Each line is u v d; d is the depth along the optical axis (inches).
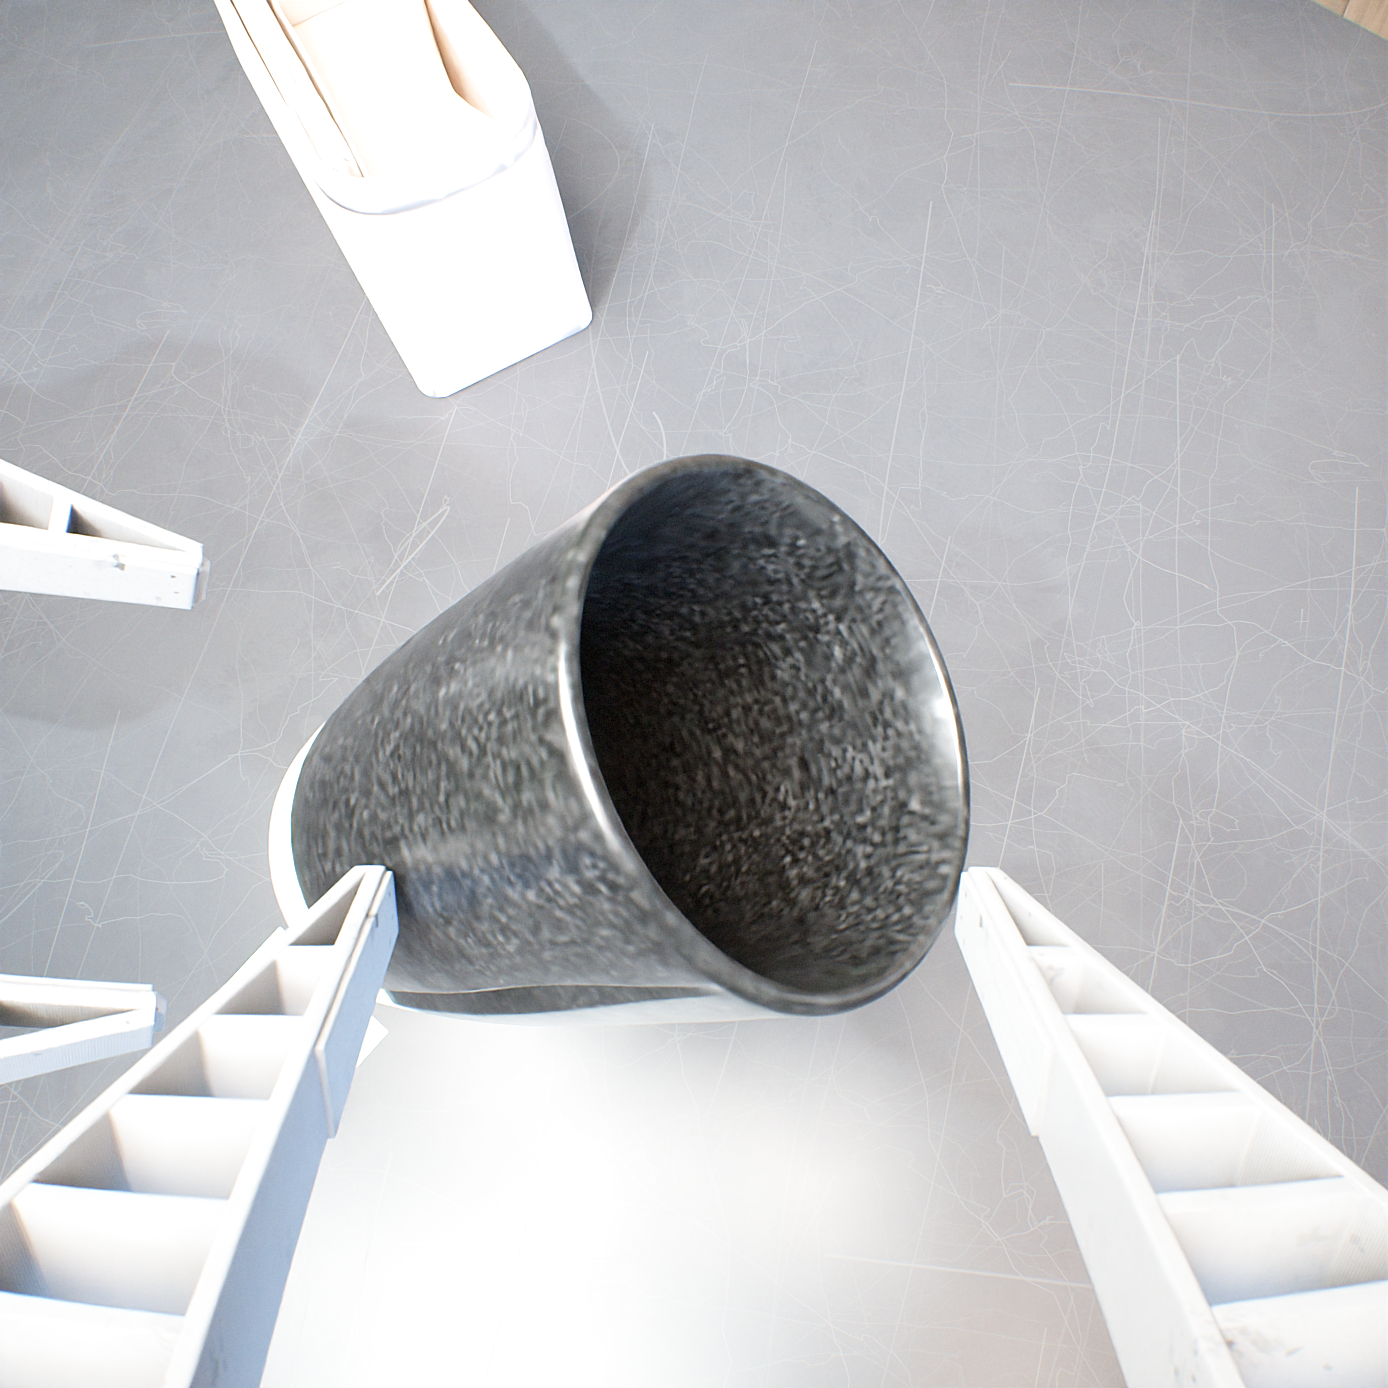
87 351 17.99
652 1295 12.56
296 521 16.49
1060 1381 11.90
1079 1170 4.89
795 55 19.06
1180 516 15.44
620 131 18.71
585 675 8.65
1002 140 18.04
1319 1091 12.74
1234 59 18.47
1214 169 17.57
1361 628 14.68
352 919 6.00
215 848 14.81
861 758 7.57
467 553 16.09
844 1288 12.44
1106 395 16.20
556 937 5.82
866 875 7.16
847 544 7.10
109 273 18.57
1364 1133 12.52
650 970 5.60
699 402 16.69
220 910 14.51
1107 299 16.79
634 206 18.10
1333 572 14.99
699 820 8.52
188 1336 3.63
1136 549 15.32
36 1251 4.22
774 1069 13.32
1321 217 17.11
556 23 19.81
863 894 7.05
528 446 16.64
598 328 17.30
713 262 17.58
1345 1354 3.88
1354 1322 3.81
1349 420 15.78
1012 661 14.89
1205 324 16.51
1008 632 15.03
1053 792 14.23
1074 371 16.38
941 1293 12.35
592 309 17.43
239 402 17.34
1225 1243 4.36
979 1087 13.08
